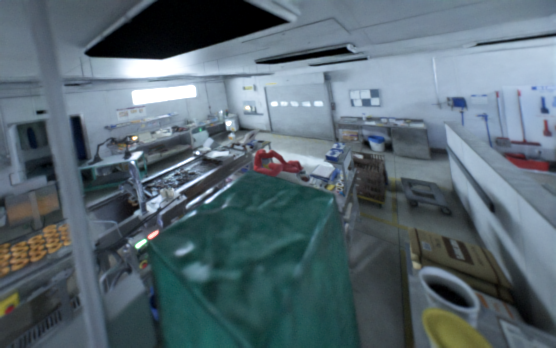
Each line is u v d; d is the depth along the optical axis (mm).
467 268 1395
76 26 830
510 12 1291
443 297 983
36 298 1831
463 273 1429
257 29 906
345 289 848
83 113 4284
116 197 2276
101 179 3768
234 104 7793
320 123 5612
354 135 4746
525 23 1766
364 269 1823
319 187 2164
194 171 2735
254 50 1897
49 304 1767
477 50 3614
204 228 789
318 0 787
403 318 1440
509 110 3459
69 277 2015
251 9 651
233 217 842
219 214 865
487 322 922
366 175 2648
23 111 3598
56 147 500
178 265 627
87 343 534
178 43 1044
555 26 2130
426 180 3152
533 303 1199
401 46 2710
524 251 1219
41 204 1905
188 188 2311
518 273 1328
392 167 3668
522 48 3298
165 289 655
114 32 822
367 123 4498
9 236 2723
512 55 3372
